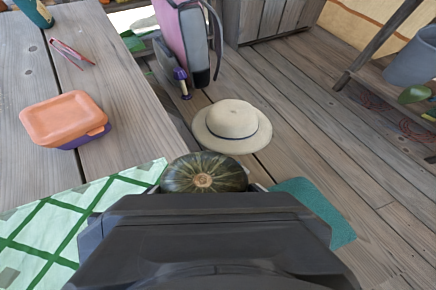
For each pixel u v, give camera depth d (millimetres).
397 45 1388
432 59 954
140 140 367
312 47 1663
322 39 1714
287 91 1408
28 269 266
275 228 81
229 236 76
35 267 267
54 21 583
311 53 1621
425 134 1196
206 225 84
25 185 327
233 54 1635
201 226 83
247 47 1680
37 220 297
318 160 1129
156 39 714
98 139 370
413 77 1064
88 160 348
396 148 1158
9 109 413
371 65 1244
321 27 1812
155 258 62
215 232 78
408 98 1022
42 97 429
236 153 669
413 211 979
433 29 1029
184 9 510
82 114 342
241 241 72
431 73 1019
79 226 291
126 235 76
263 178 627
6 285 259
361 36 1561
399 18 912
